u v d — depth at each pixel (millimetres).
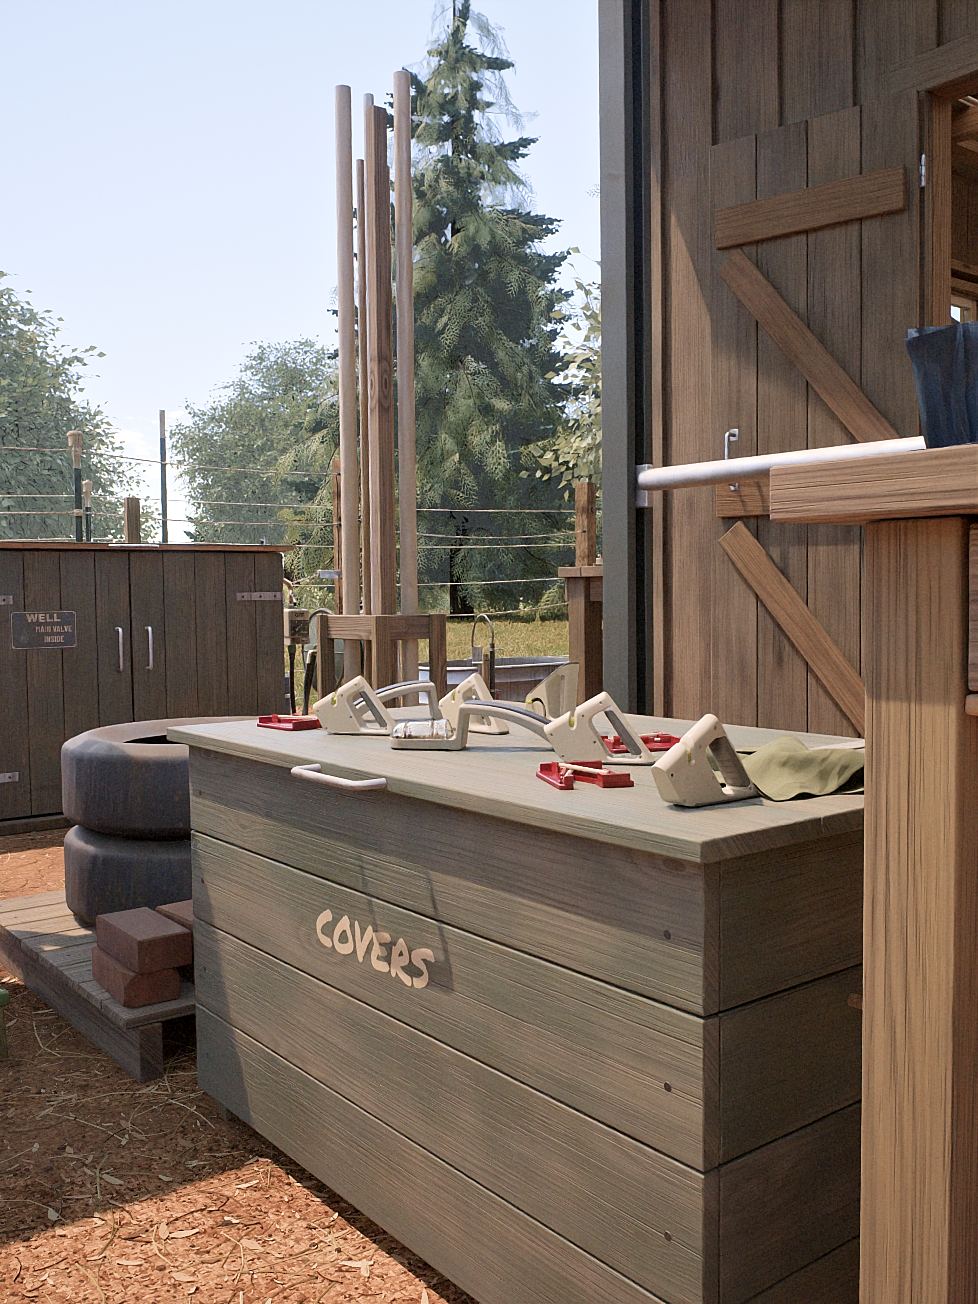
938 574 747
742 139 3296
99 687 4011
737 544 3345
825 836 1007
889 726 780
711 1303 966
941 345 782
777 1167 1013
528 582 27188
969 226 4941
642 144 2201
